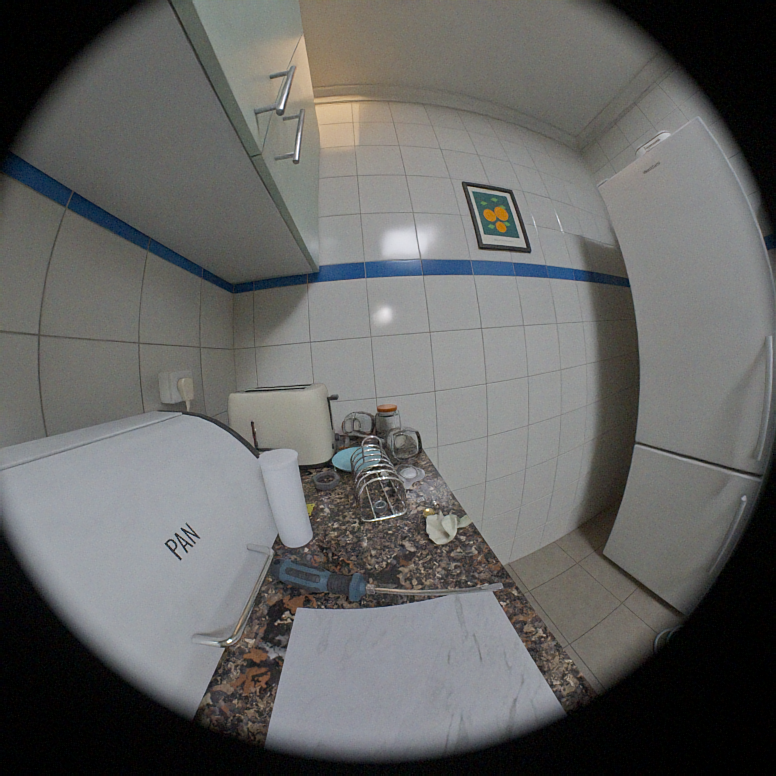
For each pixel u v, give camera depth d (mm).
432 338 710
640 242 416
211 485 181
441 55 498
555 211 782
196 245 388
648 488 358
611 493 734
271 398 446
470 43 402
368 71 611
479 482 695
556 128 770
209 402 509
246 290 684
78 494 56
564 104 576
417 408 696
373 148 740
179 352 413
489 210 751
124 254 243
